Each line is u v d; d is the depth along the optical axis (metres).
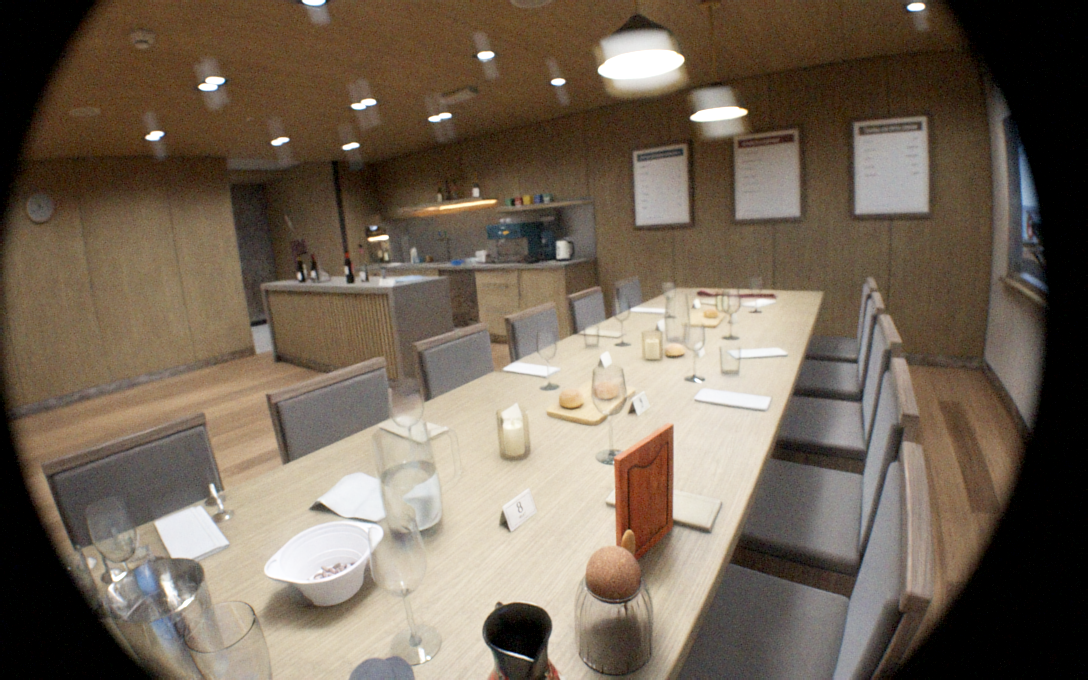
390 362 3.797
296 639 0.585
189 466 1.150
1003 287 2.615
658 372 1.605
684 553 0.716
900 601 0.447
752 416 1.190
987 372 2.897
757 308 2.513
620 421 1.237
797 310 2.380
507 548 0.769
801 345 1.764
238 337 5.394
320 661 0.549
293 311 4.697
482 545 0.782
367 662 0.546
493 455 1.104
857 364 2.236
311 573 0.712
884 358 1.378
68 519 0.893
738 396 1.302
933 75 2.898
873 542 0.726
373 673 0.527
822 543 1.033
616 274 4.823
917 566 0.467
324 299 4.253
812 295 2.752
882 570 0.554
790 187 3.684
